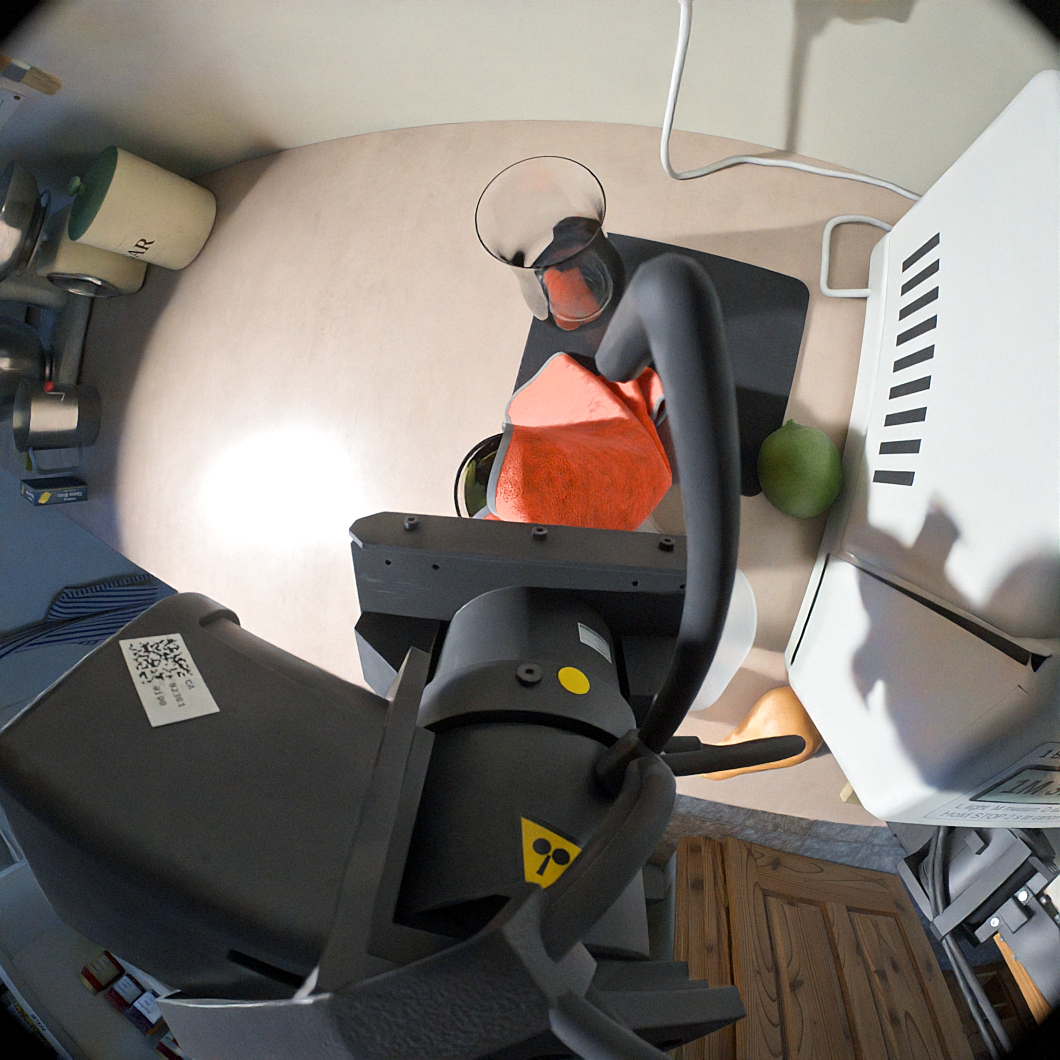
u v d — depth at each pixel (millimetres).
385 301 403
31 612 1092
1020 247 104
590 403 309
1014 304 114
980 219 129
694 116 289
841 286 300
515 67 271
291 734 59
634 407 305
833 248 296
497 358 382
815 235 299
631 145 326
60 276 387
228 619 86
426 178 377
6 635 985
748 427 334
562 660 113
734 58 208
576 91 292
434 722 97
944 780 119
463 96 318
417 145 375
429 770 88
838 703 218
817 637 274
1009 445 120
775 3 147
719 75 231
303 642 477
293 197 418
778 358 320
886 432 233
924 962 704
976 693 113
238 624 91
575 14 202
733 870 1117
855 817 342
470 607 139
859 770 172
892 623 187
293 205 419
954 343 162
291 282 429
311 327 428
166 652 57
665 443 298
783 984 712
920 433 192
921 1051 413
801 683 277
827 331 309
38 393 443
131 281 479
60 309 538
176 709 50
